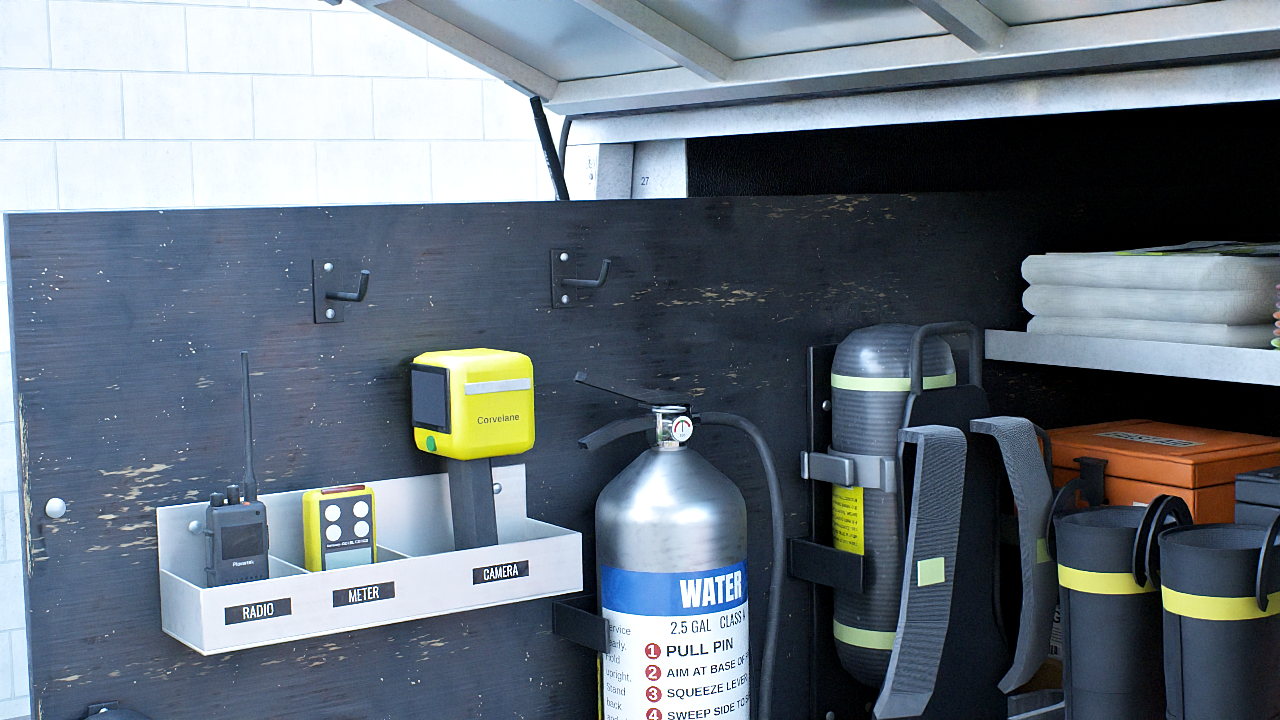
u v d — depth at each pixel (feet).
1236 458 7.367
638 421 6.480
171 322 5.831
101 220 5.675
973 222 7.921
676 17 6.904
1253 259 7.112
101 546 5.748
